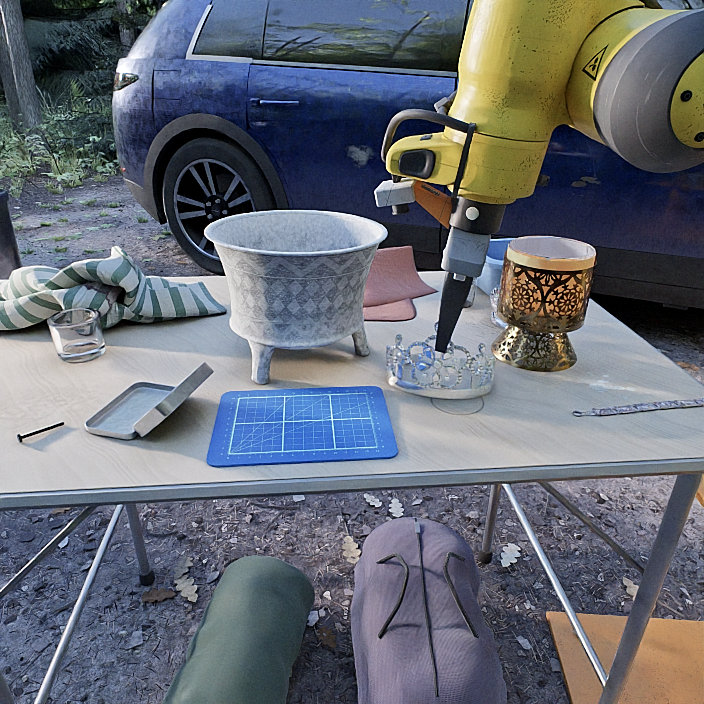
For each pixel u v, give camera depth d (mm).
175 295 774
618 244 2133
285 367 676
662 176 1975
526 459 517
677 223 2016
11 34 6248
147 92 2800
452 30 2170
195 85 2661
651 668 1052
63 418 573
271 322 605
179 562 1282
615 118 372
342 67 2373
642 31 362
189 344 732
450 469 503
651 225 2055
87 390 624
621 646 711
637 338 758
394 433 553
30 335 753
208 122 2675
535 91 415
